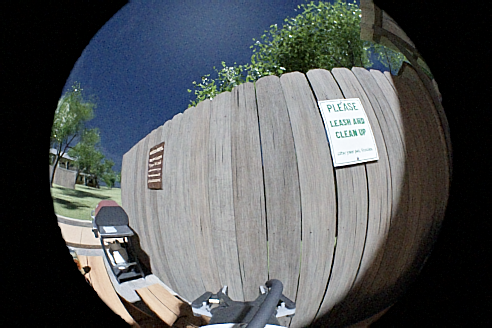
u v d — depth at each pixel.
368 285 0.199
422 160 0.192
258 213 0.513
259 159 0.552
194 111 0.786
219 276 0.521
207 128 0.700
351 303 0.191
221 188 0.600
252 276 0.461
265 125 0.567
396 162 0.299
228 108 0.669
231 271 0.504
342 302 0.227
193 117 0.777
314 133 0.480
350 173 0.399
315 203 0.437
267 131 0.558
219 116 0.683
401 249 0.167
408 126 0.258
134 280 0.525
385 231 0.269
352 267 0.297
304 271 0.385
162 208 0.778
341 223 0.378
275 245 0.460
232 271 0.502
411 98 0.218
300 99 0.524
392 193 0.291
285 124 0.532
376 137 0.361
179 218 0.687
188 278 0.601
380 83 0.342
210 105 0.735
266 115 0.573
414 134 0.233
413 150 0.238
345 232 0.362
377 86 0.355
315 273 0.363
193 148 0.718
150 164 0.926
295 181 0.480
